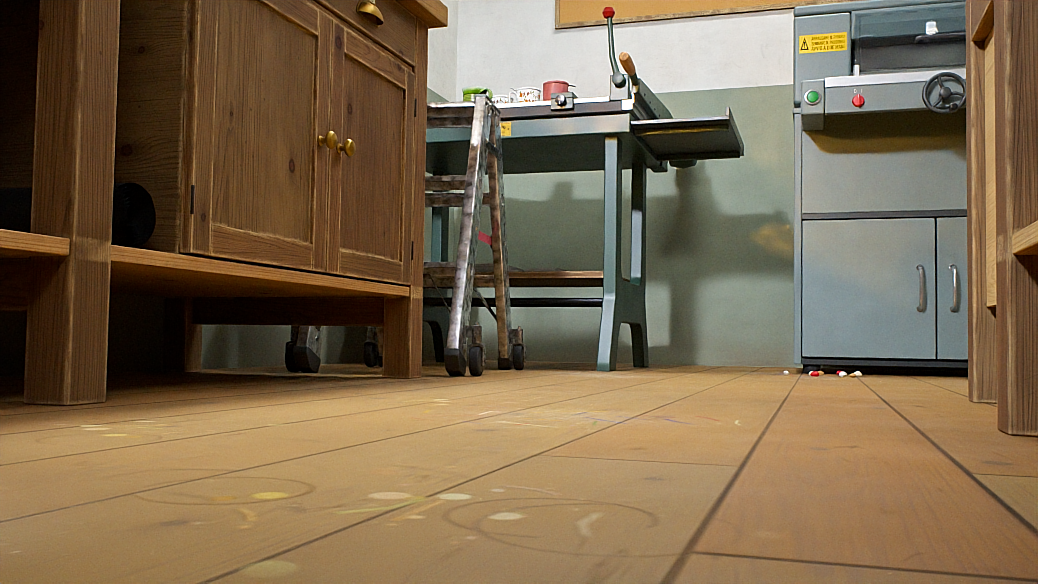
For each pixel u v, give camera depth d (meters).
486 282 2.919
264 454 0.732
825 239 3.027
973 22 1.572
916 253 2.943
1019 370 0.987
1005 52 1.009
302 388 1.687
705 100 4.044
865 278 2.985
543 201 4.242
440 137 3.201
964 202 2.925
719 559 0.400
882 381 2.474
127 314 2.310
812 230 3.041
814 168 3.066
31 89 1.524
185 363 2.367
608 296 3.036
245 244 1.555
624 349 4.096
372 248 2.013
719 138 3.186
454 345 2.317
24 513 0.477
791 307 3.893
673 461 0.729
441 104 2.630
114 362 2.268
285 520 0.470
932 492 0.594
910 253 2.948
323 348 3.222
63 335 1.192
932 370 3.719
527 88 3.271
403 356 2.182
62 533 0.431
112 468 0.642
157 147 1.444
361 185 1.965
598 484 0.605
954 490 0.603
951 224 2.917
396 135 2.127
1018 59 1.003
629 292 3.244
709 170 4.024
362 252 1.969
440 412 1.182
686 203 4.046
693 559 0.399
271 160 1.643
